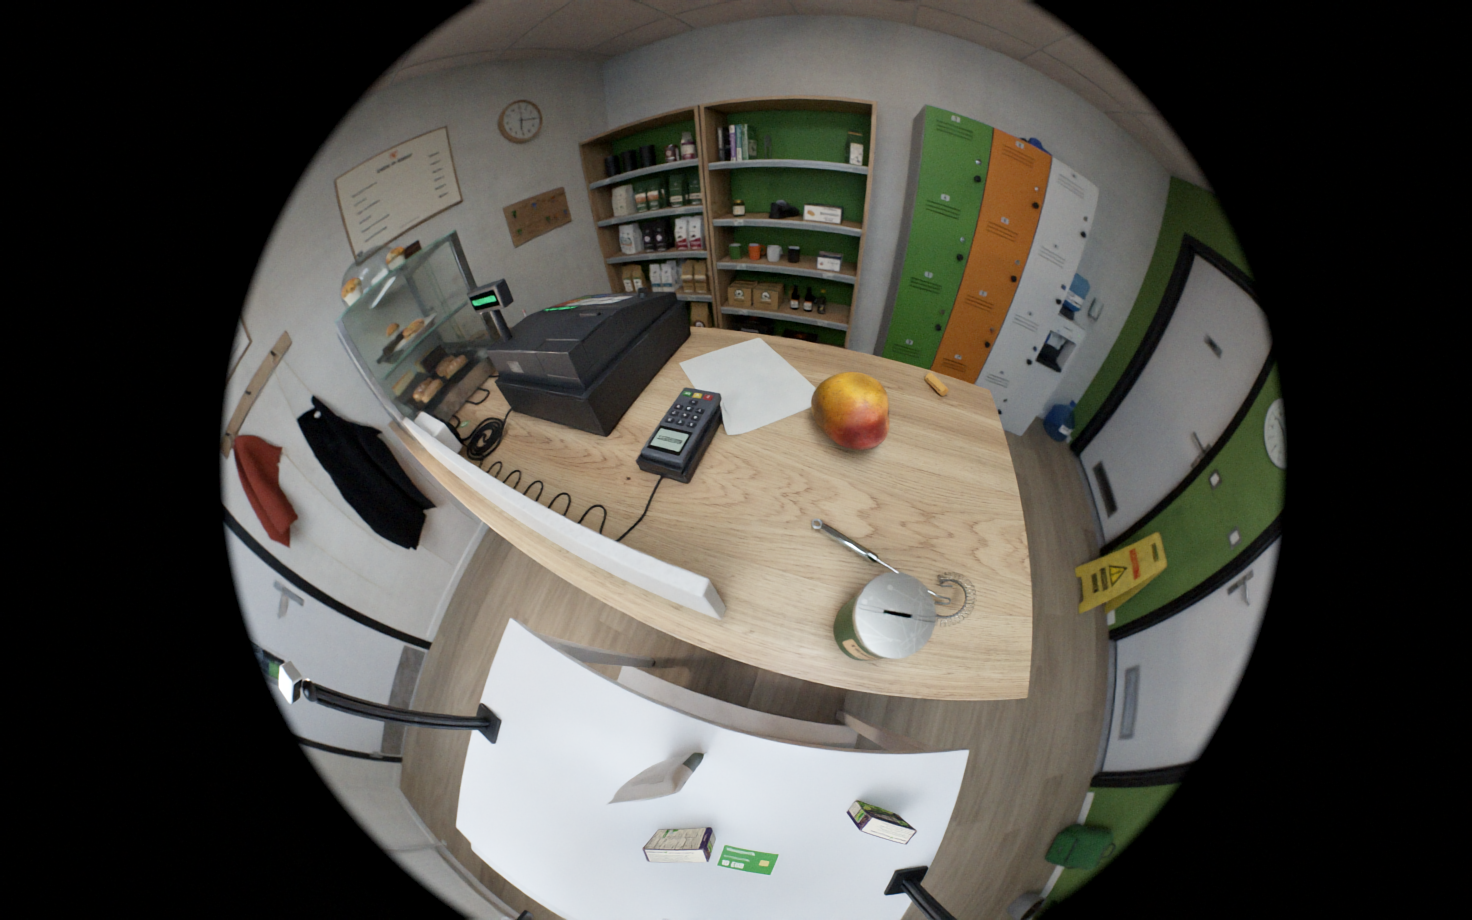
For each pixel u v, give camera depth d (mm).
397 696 515
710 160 1144
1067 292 925
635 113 1056
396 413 430
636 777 197
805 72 729
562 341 435
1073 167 462
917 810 209
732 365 666
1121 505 1029
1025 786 445
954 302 1247
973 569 367
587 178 1257
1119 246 588
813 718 901
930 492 454
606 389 506
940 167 753
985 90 418
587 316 478
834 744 680
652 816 228
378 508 615
